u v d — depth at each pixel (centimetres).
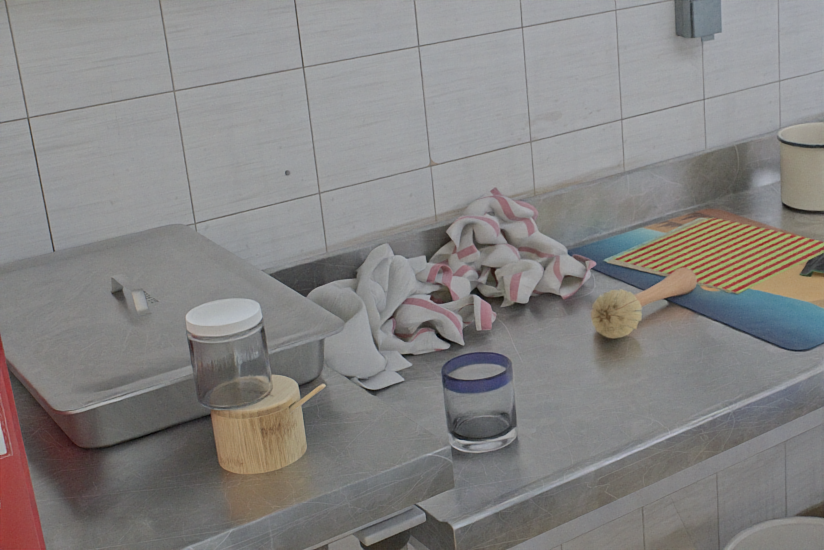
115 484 136.4
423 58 218.5
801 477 302.1
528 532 158.4
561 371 190.3
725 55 260.0
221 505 131.4
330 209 213.9
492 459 166.9
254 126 202.9
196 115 196.9
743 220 248.4
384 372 190.2
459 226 219.5
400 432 144.3
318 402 152.2
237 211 204.1
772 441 188.5
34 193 185.0
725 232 241.5
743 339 197.8
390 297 200.0
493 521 154.7
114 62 187.9
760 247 233.3
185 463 140.0
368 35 211.5
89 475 138.5
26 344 155.9
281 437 137.3
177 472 138.2
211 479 136.5
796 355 191.6
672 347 196.3
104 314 163.0
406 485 138.5
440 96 222.1
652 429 172.4
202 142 198.3
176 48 192.9
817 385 185.7
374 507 136.6
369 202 218.0
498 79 228.5
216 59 197.0
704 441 173.9
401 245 218.8
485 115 228.4
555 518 160.6
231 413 135.2
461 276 216.5
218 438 137.5
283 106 205.1
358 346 187.2
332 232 215.0
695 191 257.2
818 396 186.4
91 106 187.3
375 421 147.0
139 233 191.5
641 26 245.4
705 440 174.0
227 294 167.4
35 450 144.3
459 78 223.6
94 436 142.4
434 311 200.8
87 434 142.1
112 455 142.4
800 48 272.4
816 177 248.5
